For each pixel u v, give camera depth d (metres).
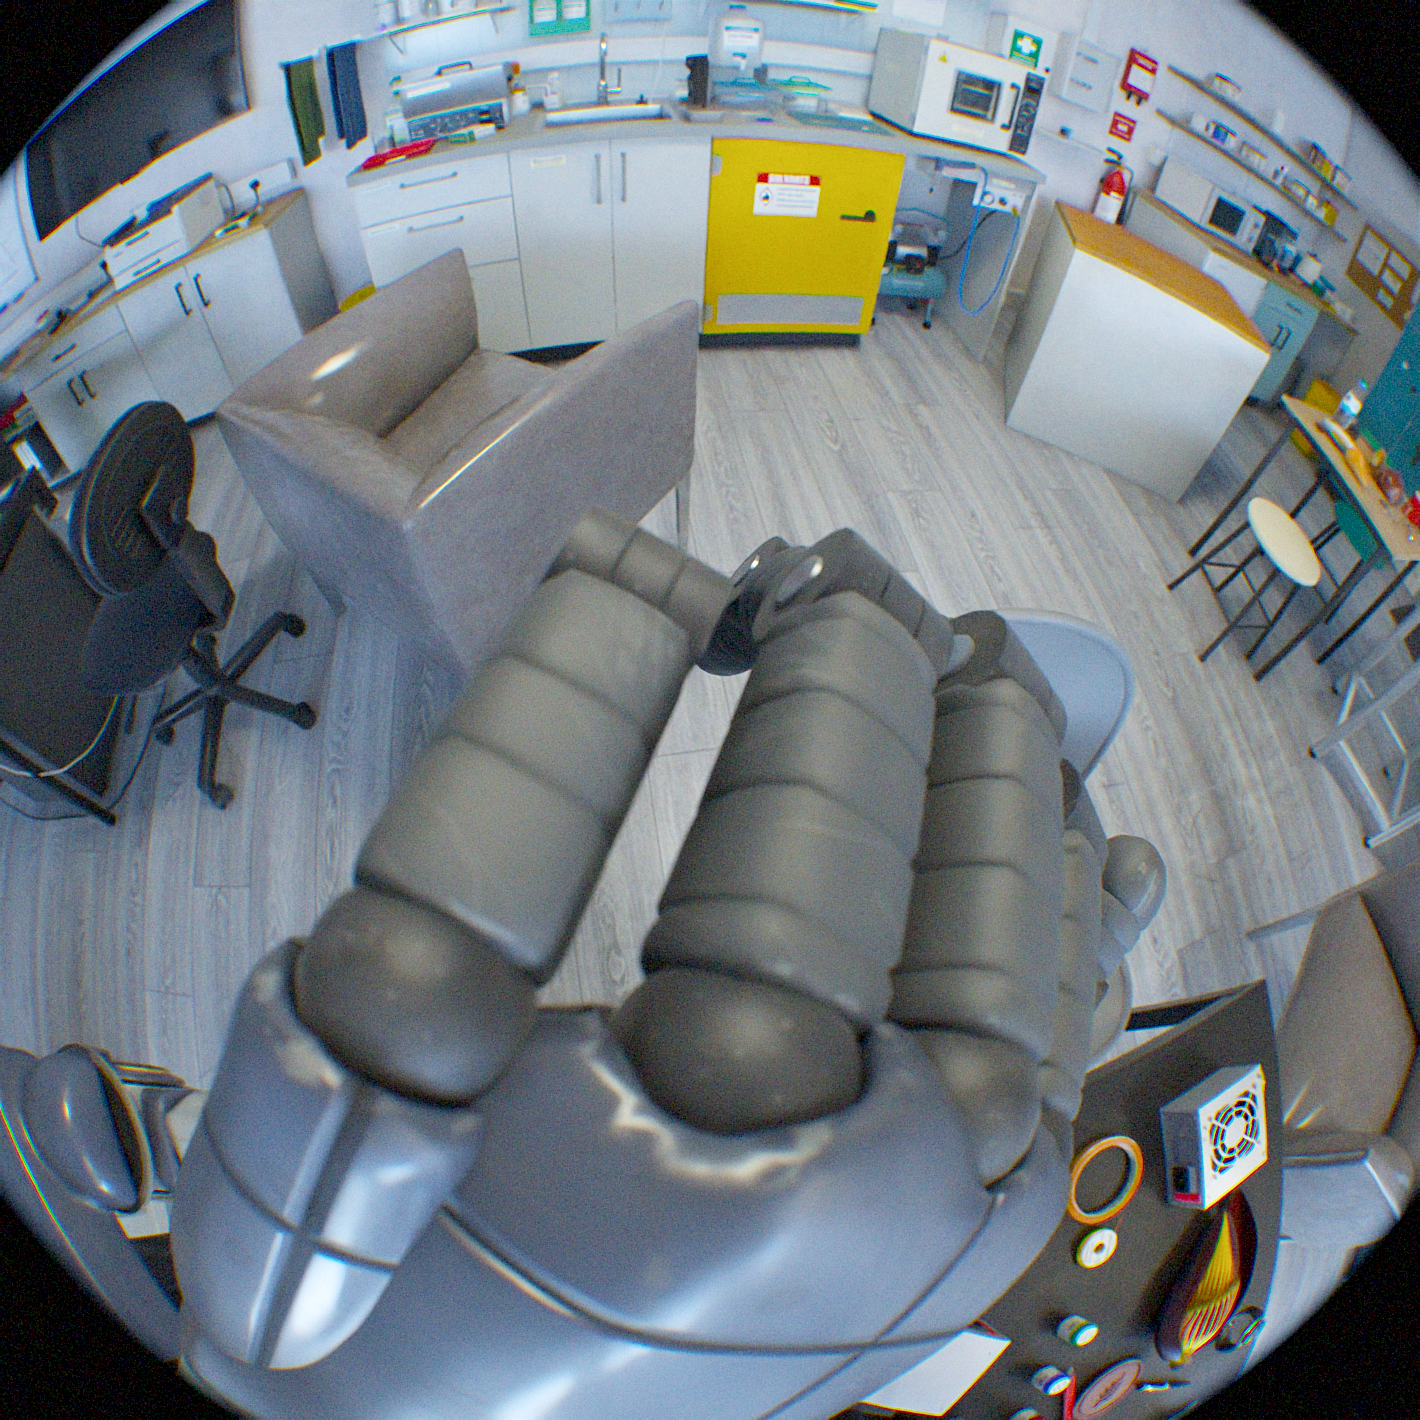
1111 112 1.552
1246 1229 0.305
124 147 0.883
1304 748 1.469
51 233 0.959
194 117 0.983
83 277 1.289
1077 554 1.764
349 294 1.953
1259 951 1.163
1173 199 1.718
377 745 1.369
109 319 1.329
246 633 1.498
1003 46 1.299
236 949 1.099
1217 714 1.513
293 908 1.166
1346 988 0.696
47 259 1.087
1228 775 1.417
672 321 1.008
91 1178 0.145
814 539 1.713
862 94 1.649
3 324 1.154
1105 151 1.755
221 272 1.436
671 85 1.580
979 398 2.126
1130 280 1.380
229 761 1.316
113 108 0.656
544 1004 1.128
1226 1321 0.209
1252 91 1.087
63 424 1.571
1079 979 0.058
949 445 1.961
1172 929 1.212
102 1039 0.898
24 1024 0.822
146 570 0.778
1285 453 2.361
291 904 1.170
